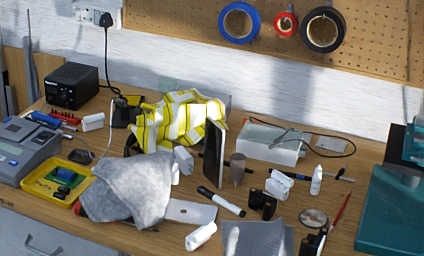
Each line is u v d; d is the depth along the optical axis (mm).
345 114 1537
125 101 1474
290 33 1420
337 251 1127
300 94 1561
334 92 1519
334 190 1315
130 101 1614
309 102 1562
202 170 1363
